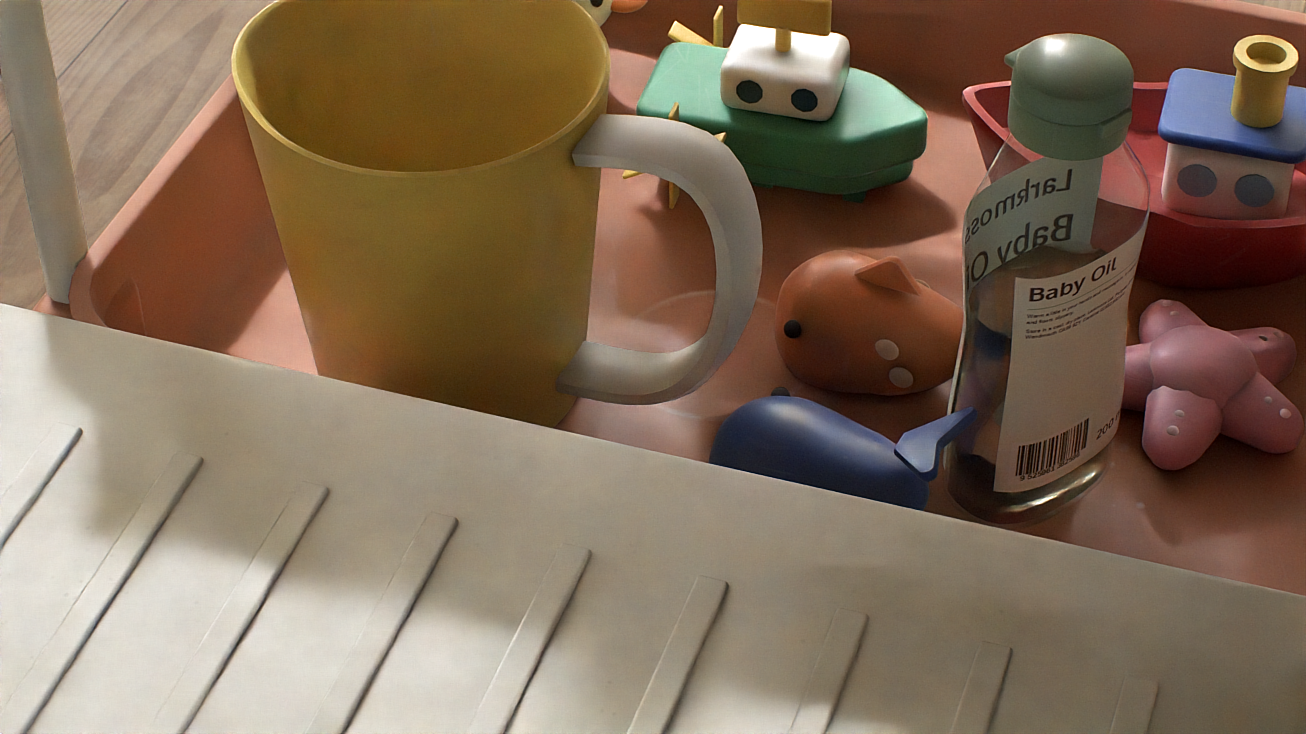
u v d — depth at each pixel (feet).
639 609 2.058
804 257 3.069
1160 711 1.973
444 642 2.034
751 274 2.616
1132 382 2.824
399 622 2.042
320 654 2.025
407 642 2.034
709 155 2.551
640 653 2.023
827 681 1.991
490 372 2.714
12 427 2.221
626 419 2.864
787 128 3.062
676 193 3.126
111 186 5.312
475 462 2.184
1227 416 2.790
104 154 5.393
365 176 2.505
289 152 2.541
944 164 3.200
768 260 3.066
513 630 2.042
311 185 2.552
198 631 2.044
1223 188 2.958
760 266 2.643
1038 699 1.984
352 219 2.556
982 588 2.071
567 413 2.873
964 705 1.972
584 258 2.725
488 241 2.577
